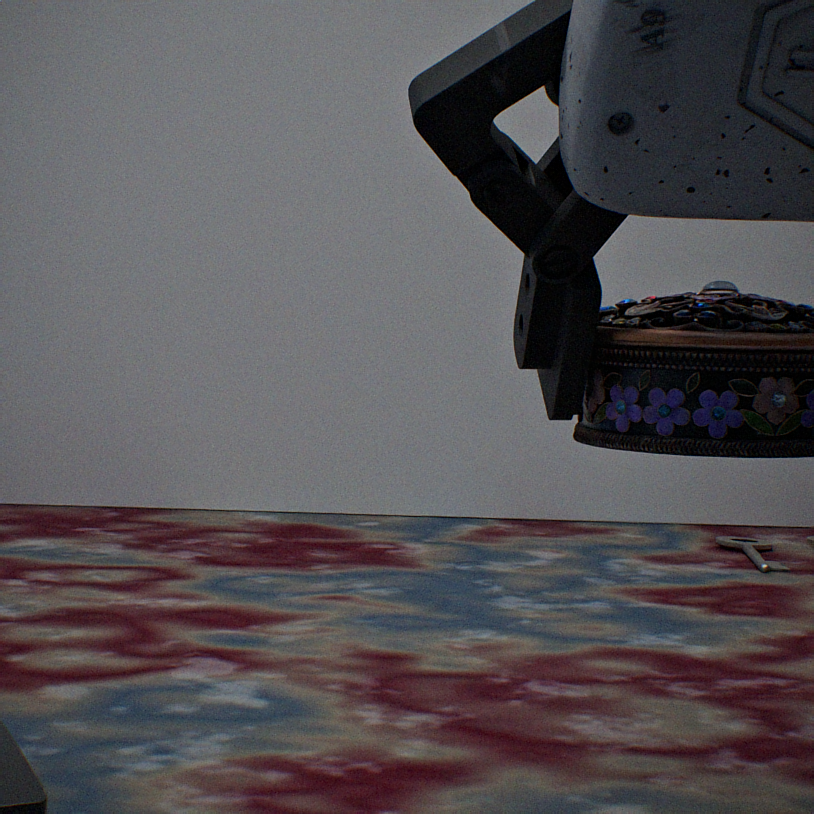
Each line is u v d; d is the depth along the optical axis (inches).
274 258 51.06
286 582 42.72
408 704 32.86
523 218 17.30
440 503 51.45
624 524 50.99
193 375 51.51
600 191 16.28
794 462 50.77
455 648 36.92
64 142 51.08
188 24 50.57
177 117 50.83
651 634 38.40
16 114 51.08
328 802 27.57
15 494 52.13
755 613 40.50
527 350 18.24
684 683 34.63
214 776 28.67
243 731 31.05
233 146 50.82
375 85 50.44
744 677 35.14
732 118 15.91
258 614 39.50
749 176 16.27
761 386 17.52
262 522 50.22
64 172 51.16
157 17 50.60
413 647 36.93
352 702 32.92
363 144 50.61
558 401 18.25
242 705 32.60
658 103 15.79
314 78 50.51
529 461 51.19
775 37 15.50
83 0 50.67
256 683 34.05
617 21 15.37
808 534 50.03
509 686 34.18
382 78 50.41
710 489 50.98
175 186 51.02
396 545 47.38
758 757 30.17
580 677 34.91
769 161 16.19
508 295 50.78
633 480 51.08
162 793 27.83
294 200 50.87
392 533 49.00
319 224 50.89
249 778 28.61
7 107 51.08
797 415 17.65
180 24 50.58
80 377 51.70
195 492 51.83
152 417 51.69
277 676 34.56
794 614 40.48
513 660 36.07
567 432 51.05
